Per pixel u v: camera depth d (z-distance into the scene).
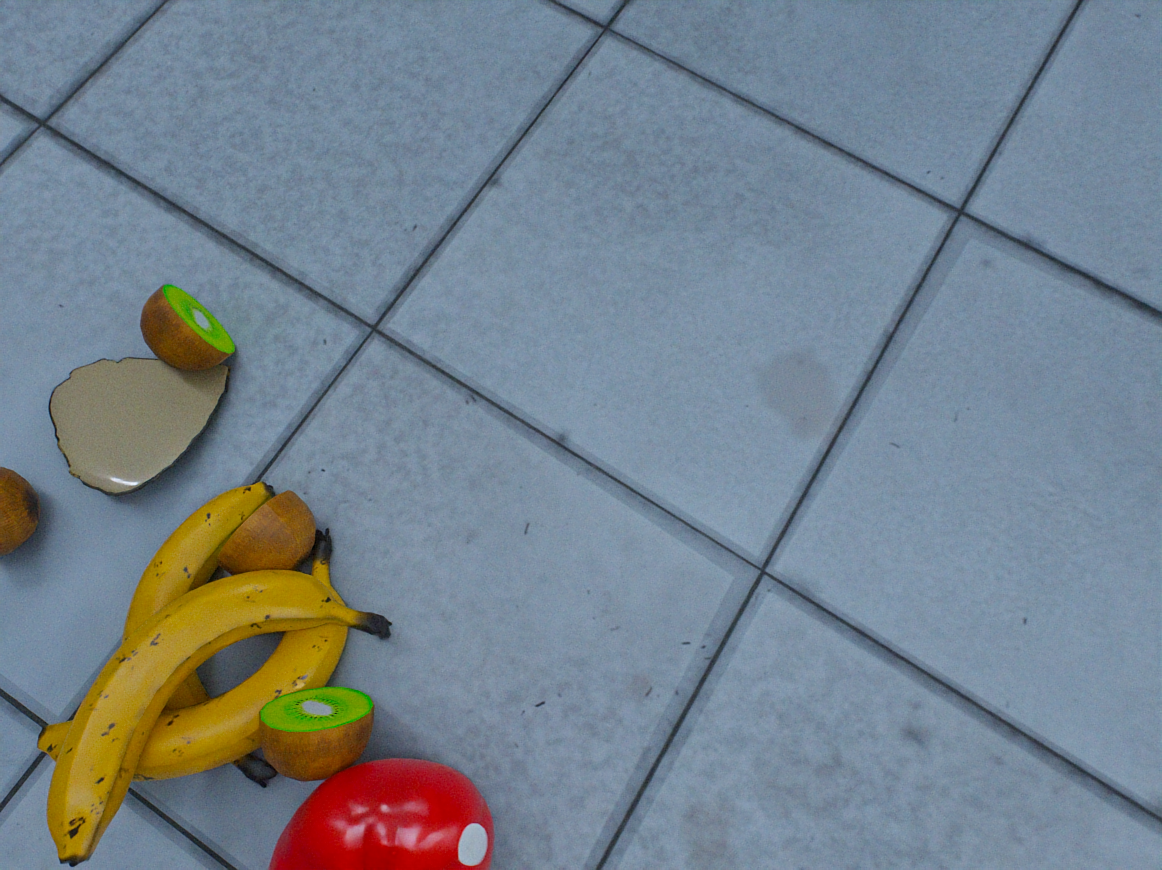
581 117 0.520
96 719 0.324
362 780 0.334
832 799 0.398
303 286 0.481
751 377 0.466
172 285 0.441
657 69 0.532
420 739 0.405
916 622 0.425
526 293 0.481
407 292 0.480
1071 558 0.436
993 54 0.538
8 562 0.429
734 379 0.465
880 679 0.416
